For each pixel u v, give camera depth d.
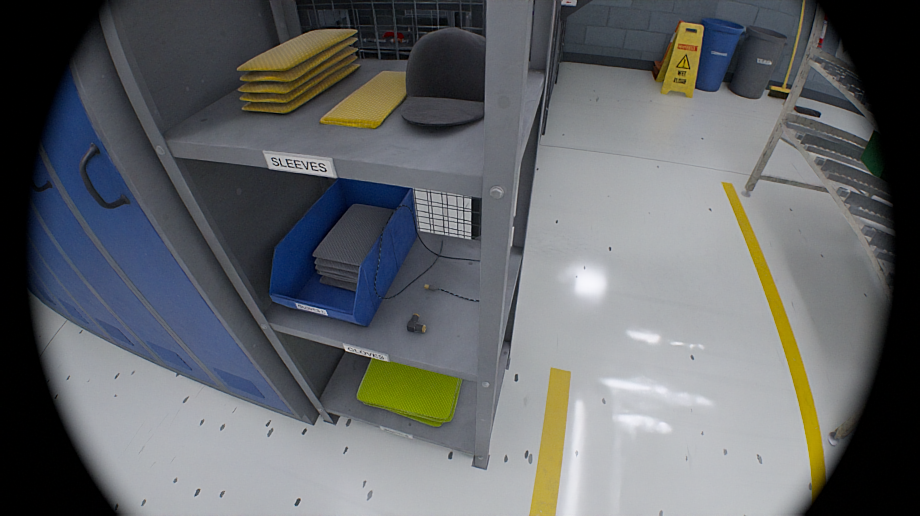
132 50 0.483
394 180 0.459
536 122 0.764
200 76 0.616
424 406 1.098
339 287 0.897
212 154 0.516
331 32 0.634
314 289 0.904
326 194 0.935
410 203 0.948
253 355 0.887
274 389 1.008
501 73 0.336
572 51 3.900
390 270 0.896
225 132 0.529
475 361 0.760
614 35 3.676
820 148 1.554
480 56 0.506
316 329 0.824
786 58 3.279
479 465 1.115
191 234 0.665
